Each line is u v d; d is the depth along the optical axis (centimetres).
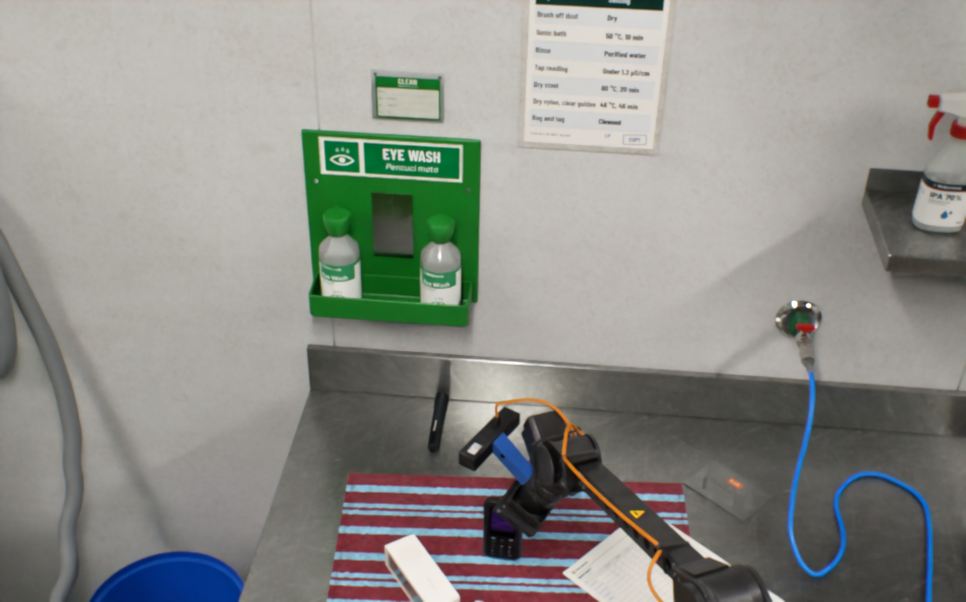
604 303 205.6
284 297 211.1
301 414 227.2
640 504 144.9
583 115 184.6
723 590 123.7
